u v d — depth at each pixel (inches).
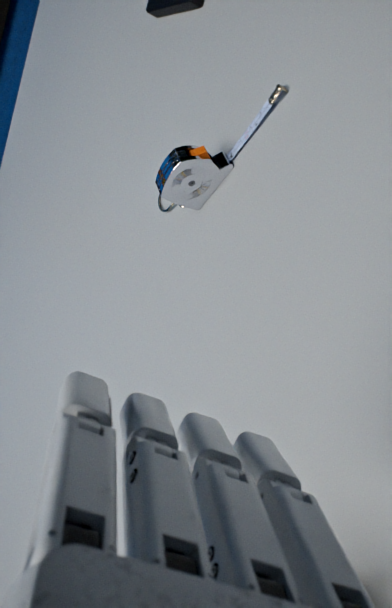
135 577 3.50
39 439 19.41
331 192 11.18
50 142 22.41
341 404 10.30
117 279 16.97
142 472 5.28
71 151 20.78
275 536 5.21
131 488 5.29
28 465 19.77
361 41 11.15
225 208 13.60
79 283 18.80
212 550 5.06
